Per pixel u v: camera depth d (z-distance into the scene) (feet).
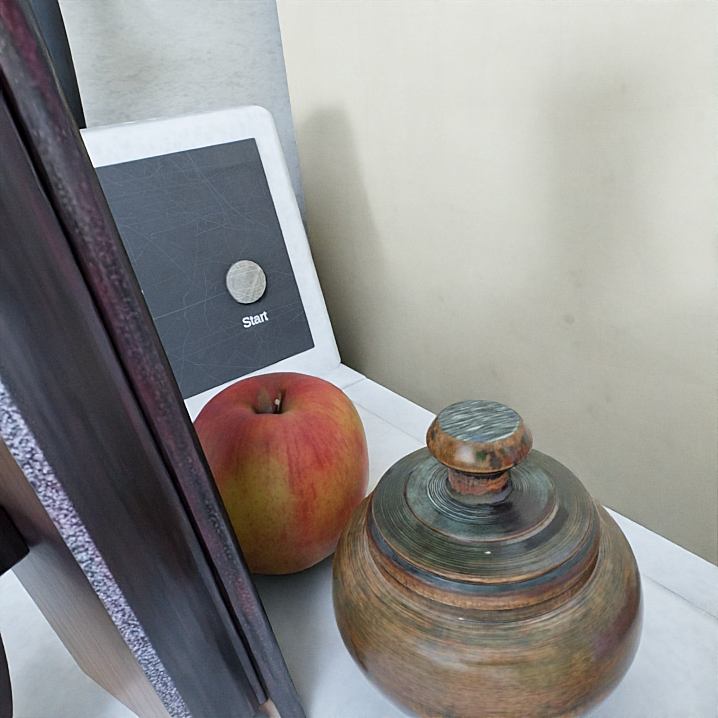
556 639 0.449
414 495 0.523
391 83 1.275
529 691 0.441
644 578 0.666
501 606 0.450
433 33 1.140
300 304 1.296
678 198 0.887
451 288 1.350
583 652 0.449
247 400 0.672
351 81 1.375
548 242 1.098
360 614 0.499
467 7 1.061
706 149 0.834
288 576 0.716
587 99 0.945
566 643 0.449
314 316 1.323
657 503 1.109
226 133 1.187
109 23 1.359
